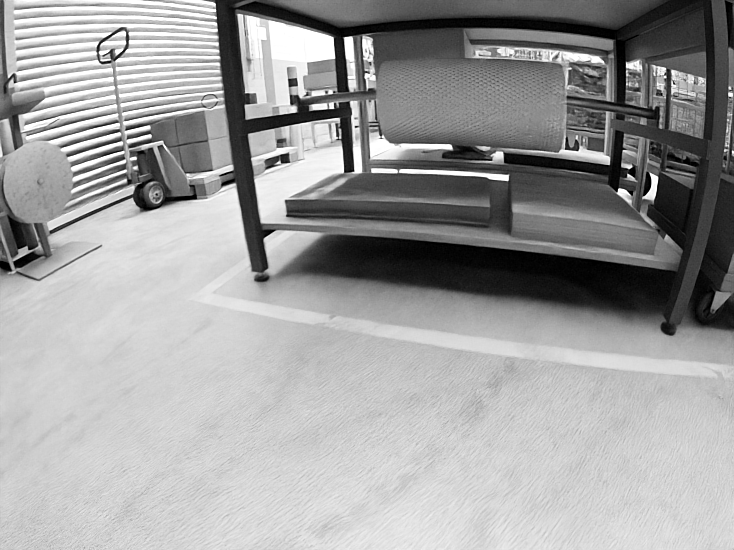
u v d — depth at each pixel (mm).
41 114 1735
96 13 1850
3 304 1074
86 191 2243
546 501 393
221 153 2351
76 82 1927
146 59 2450
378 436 545
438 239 841
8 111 1037
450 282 977
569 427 499
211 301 979
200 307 954
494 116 807
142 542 366
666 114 1061
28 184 1215
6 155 1261
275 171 2831
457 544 365
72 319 935
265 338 809
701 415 430
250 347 781
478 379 637
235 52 779
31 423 543
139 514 407
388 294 945
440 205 876
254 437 555
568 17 871
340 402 620
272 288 1023
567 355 656
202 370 715
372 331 804
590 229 706
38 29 1473
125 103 2398
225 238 1450
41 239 1458
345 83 1392
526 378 620
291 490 463
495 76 770
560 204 817
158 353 772
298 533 400
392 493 449
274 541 388
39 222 1307
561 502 385
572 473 422
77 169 2129
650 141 1362
